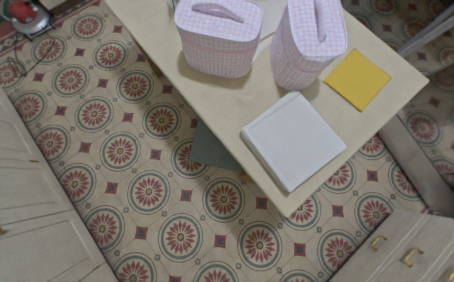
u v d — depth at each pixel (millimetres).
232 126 509
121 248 1175
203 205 1241
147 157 1315
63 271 826
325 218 1229
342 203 1252
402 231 980
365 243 1084
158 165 1302
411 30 1600
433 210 1247
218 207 1239
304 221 1223
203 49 450
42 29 1516
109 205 1235
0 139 1013
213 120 513
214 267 1154
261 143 458
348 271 1007
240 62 478
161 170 1294
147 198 1248
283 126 469
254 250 1184
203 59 485
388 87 542
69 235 973
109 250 1171
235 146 496
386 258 922
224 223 1215
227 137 501
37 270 744
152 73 1476
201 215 1226
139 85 1450
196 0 398
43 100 1412
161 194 1255
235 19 404
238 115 517
